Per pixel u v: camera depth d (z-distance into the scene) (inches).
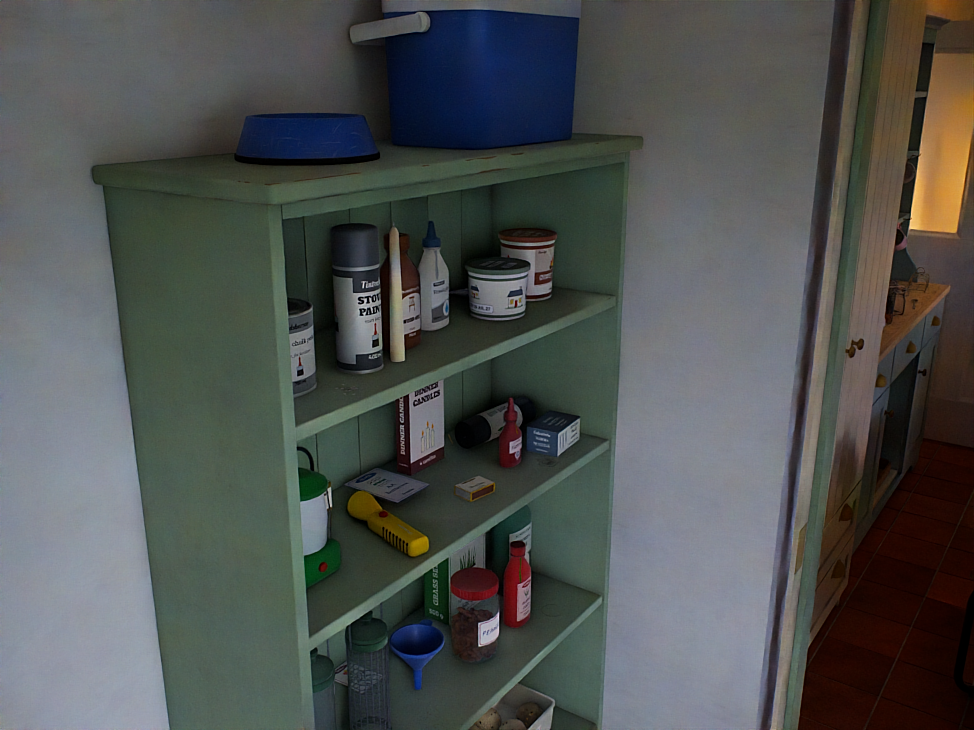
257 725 49.64
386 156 49.64
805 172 60.94
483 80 52.53
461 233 69.96
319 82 56.16
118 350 48.03
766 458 67.56
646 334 70.69
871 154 97.64
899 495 164.57
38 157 42.76
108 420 48.28
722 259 65.71
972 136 171.25
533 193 70.12
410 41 53.78
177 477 48.12
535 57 56.07
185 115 48.83
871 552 145.24
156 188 42.26
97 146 45.06
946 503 161.60
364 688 64.11
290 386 42.11
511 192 71.23
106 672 51.00
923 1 104.52
